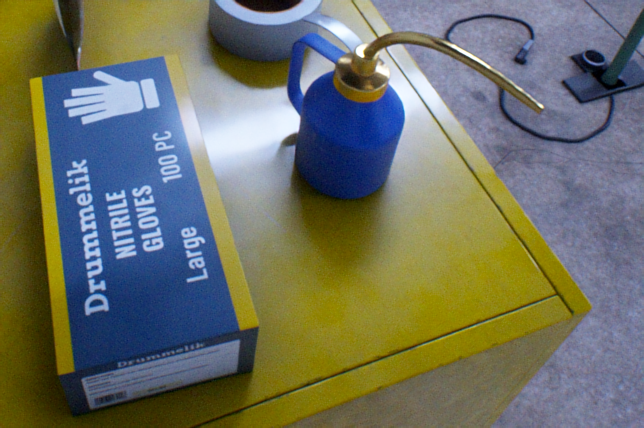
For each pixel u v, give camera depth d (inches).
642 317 65.31
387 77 20.43
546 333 20.31
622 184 75.27
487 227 22.02
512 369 21.92
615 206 73.41
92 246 18.43
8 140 24.14
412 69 26.79
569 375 61.68
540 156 77.67
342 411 18.89
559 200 73.84
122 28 27.94
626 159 77.50
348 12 28.70
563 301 20.59
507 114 81.24
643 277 68.02
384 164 21.77
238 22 25.79
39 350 19.29
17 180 23.03
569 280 21.00
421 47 89.00
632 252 69.82
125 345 16.68
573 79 84.79
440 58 87.72
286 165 23.54
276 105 25.31
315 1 26.33
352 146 20.72
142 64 22.87
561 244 70.35
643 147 78.64
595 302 66.25
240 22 25.73
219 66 26.59
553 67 86.86
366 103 20.57
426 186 23.03
